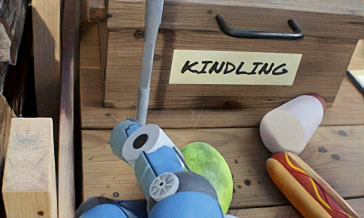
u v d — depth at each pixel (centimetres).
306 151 58.7
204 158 46.2
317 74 62.6
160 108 61.2
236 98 62.5
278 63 60.0
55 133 73.1
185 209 22.0
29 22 78.6
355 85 73.3
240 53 57.9
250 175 53.9
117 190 49.1
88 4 56.4
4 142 47.1
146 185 25.9
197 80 59.3
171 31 54.1
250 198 51.0
